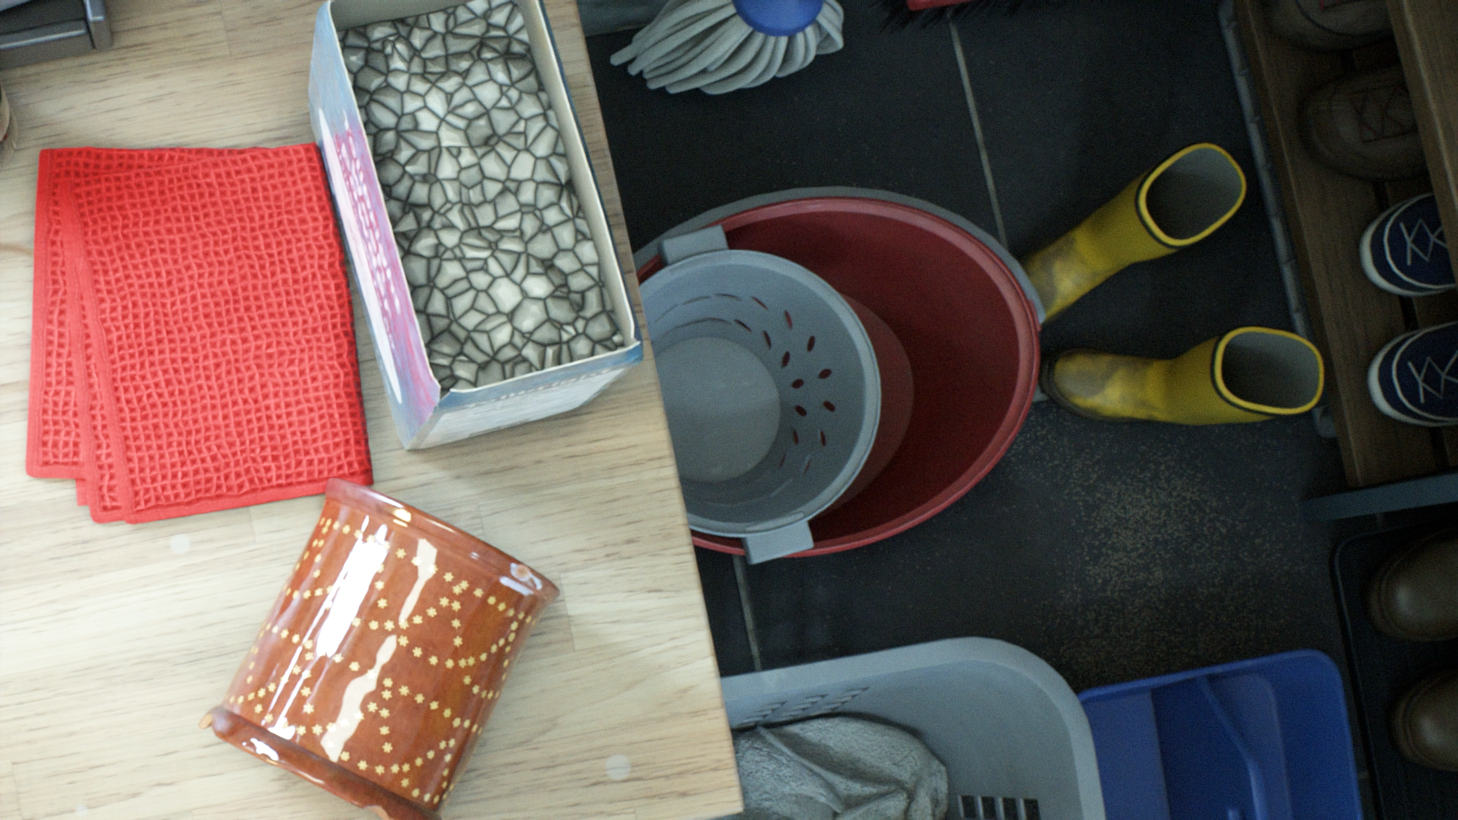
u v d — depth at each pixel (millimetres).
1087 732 1895
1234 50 2203
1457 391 2017
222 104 1295
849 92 2223
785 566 2179
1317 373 1966
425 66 1151
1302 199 2097
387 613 1148
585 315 1119
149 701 1263
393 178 1133
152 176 1279
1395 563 2121
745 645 2172
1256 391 2083
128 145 1293
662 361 2039
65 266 1277
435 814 1168
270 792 1258
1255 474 2187
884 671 1900
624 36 2229
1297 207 2097
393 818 1142
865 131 2220
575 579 1269
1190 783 2089
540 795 1258
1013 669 1901
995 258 1936
